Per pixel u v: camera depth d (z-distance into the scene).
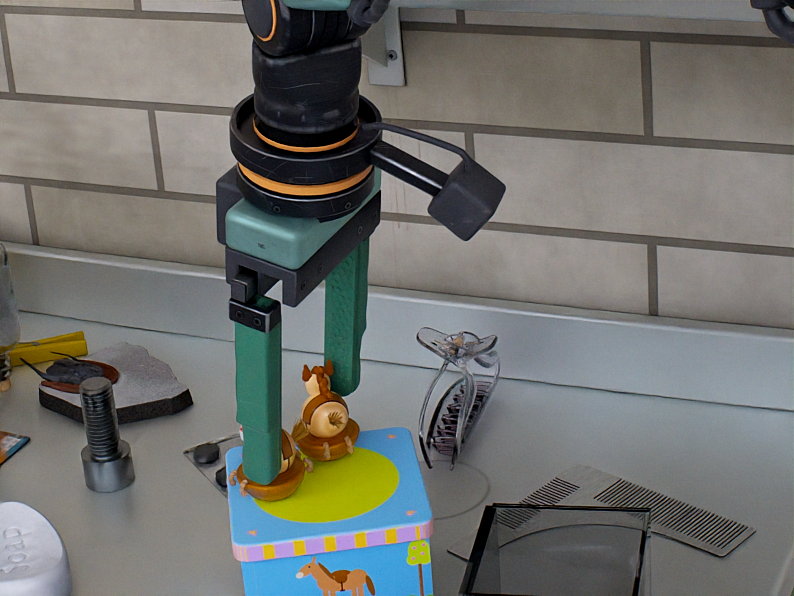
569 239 1.068
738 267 1.022
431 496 0.976
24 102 1.231
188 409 1.106
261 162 0.768
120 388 1.118
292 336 1.167
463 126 1.078
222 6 1.131
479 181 0.763
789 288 1.011
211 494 1.002
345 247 0.817
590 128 1.039
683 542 0.900
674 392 1.049
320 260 0.797
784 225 1.001
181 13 1.147
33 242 1.268
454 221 0.764
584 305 1.078
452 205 0.760
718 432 1.007
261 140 0.784
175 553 0.944
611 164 1.040
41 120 1.229
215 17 1.136
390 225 1.124
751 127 0.992
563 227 1.068
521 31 1.040
